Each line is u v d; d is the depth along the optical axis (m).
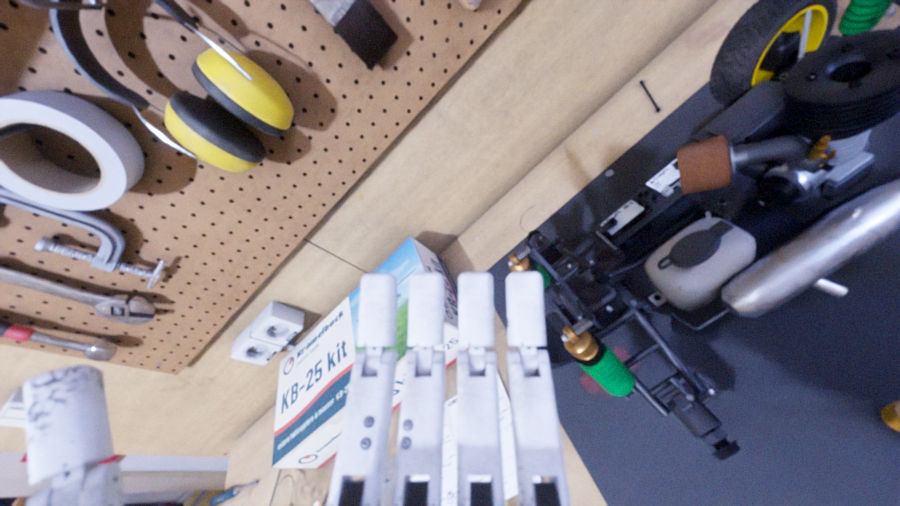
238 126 0.387
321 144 0.457
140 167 0.384
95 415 0.092
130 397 0.666
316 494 0.587
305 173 0.475
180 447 0.827
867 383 0.257
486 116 0.535
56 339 0.485
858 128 0.205
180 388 0.697
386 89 0.440
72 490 0.084
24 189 0.336
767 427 0.280
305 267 0.606
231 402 0.781
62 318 0.493
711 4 0.540
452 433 0.469
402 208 0.594
